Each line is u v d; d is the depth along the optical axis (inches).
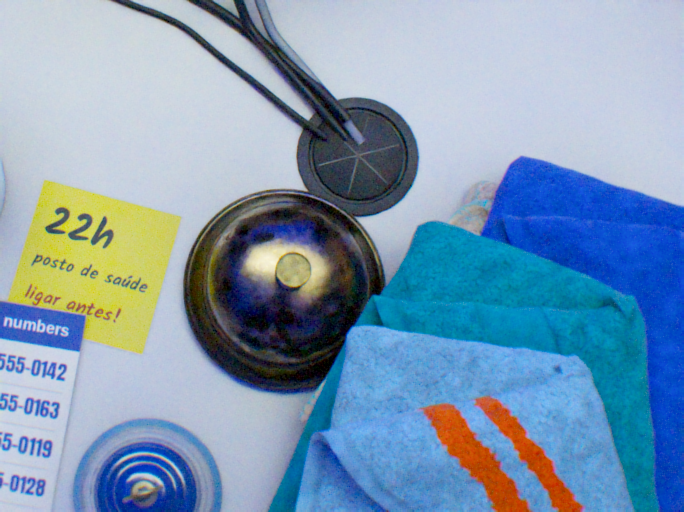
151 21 31.59
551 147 30.99
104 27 31.55
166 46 31.46
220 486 28.95
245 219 29.03
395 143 30.85
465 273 28.12
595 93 31.29
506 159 30.92
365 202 30.64
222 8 31.44
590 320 26.44
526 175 29.28
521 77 31.36
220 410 29.60
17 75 31.27
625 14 31.73
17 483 29.16
